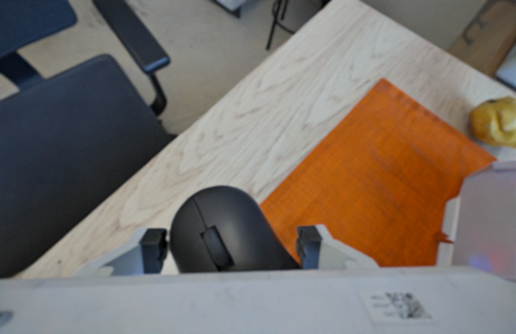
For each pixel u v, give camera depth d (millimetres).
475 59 532
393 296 81
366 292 82
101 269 100
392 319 73
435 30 1169
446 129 350
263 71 372
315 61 384
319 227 137
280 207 299
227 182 308
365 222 298
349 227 295
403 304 78
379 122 348
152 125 646
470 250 256
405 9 1191
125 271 113
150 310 74
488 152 341
